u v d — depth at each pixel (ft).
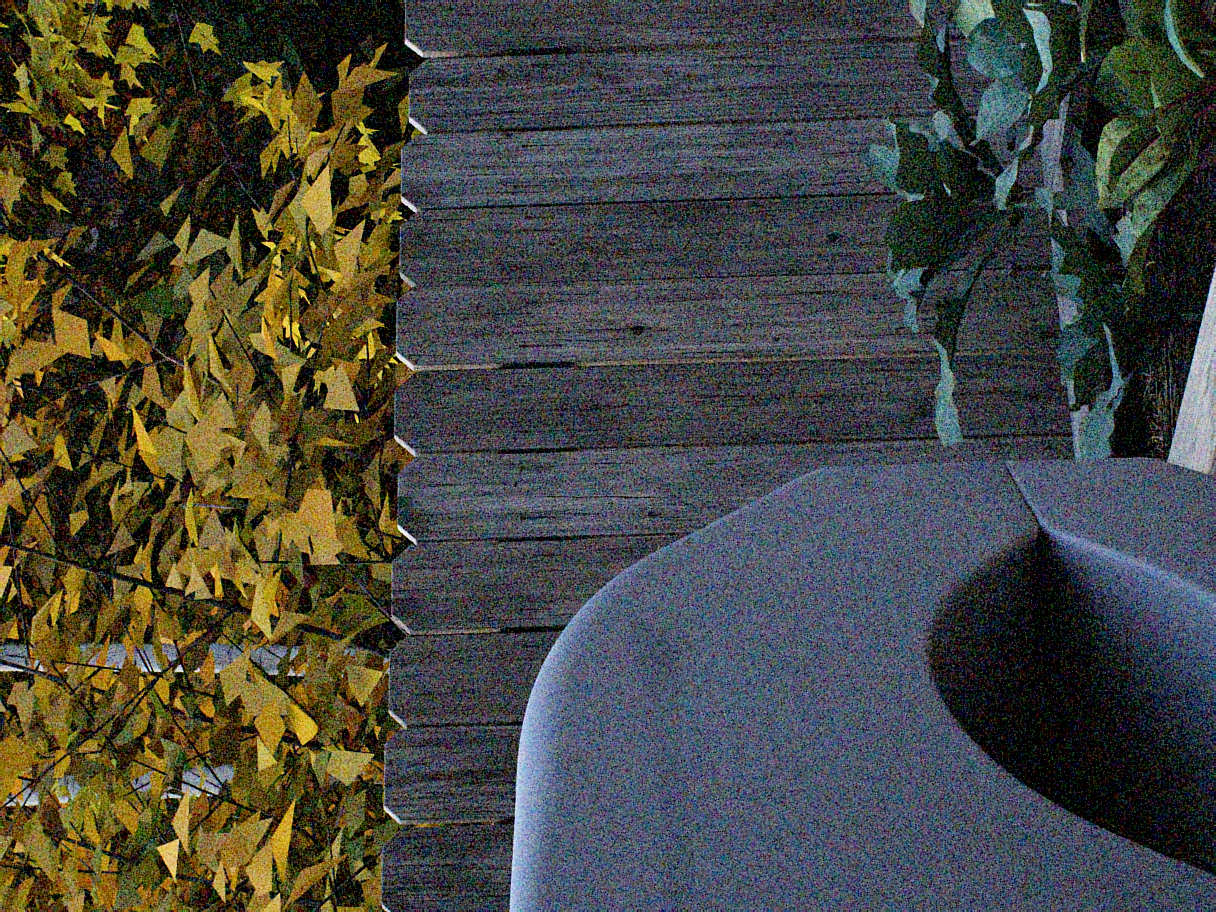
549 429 15.937
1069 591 0.740
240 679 20.859
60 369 54.351
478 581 15.529
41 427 26.386
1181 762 0.707
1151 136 12.179
